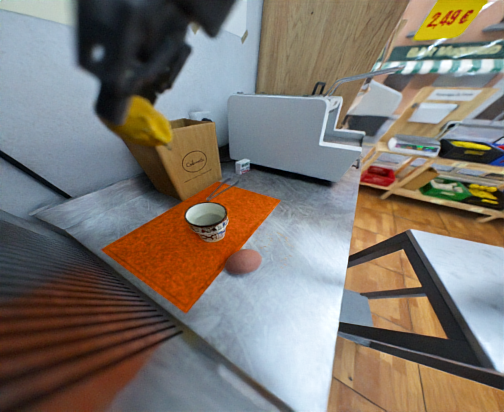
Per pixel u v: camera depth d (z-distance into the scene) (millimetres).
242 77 682
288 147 566
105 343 119
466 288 262
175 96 488
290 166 624
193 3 91
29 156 314
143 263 315
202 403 120
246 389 182
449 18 1108
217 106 650
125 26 79
